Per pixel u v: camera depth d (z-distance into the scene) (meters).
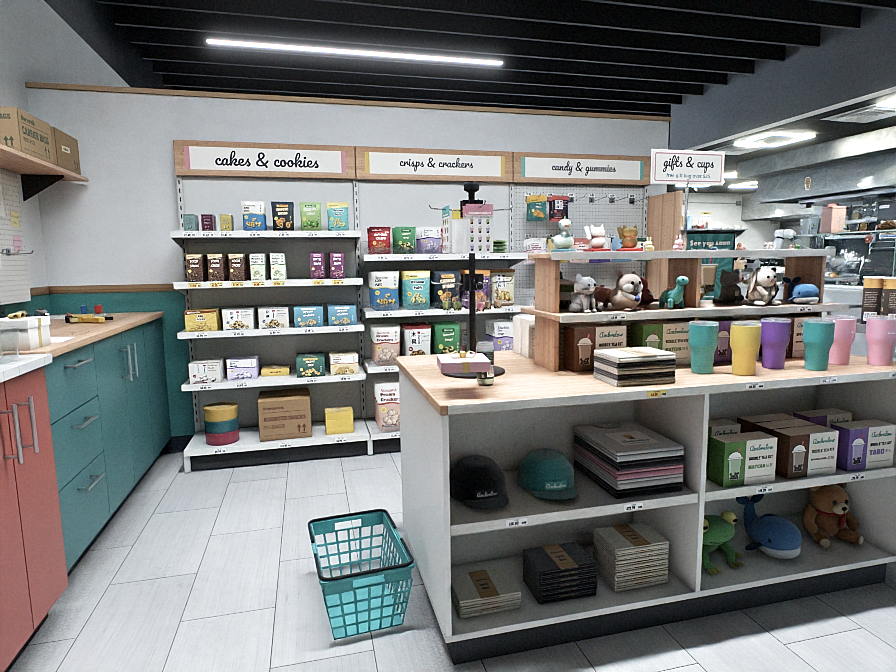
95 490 2.262
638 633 1.771
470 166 3.685
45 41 3.384
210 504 2.766
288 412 3.302
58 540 1.844
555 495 1.725
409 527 2.151
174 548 2.342
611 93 7.097
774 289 2.026
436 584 1.696
